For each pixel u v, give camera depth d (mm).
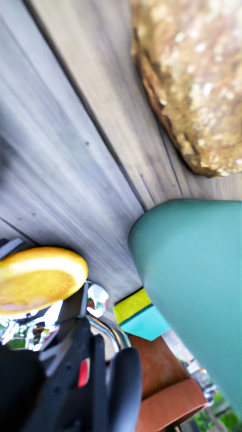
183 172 127
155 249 80
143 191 123
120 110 92
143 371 179
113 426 67
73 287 105
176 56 57
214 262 53
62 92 80
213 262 53
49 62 73
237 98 59
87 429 57
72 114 85
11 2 62
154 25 55
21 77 73
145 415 143
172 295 62
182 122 79
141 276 91
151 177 119
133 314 156
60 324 94
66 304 108
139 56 71
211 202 90
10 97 74
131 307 164
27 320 127
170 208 106
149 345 208
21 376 50
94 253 136
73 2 67
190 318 53
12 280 82
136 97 91
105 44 77
